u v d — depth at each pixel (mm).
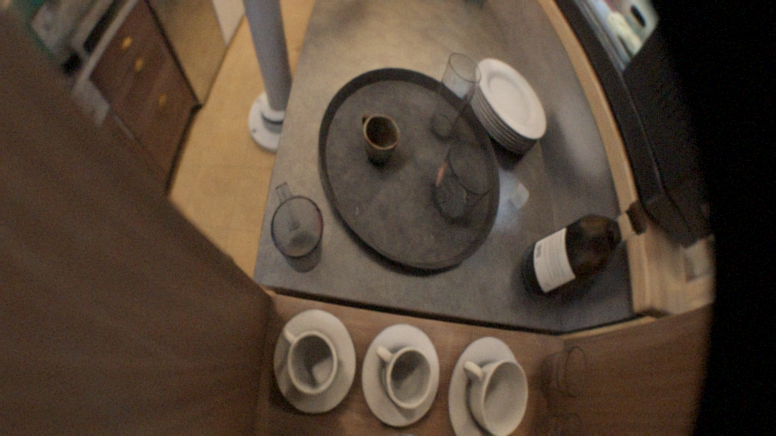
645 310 150
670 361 91
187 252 151
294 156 442
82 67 605
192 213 1422
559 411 303
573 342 301
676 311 124
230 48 1723
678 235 124
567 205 348
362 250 401
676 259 139
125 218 94
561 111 337
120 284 95
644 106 118
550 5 274
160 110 1180
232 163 1471
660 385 102
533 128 369
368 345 353
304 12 1771
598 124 228
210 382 197
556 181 380
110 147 77
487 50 495
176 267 140
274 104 1316
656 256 147
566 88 308
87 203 71
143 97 1026
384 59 486
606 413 195
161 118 1213
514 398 281
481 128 416
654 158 120
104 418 83
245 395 291
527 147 388
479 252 390
